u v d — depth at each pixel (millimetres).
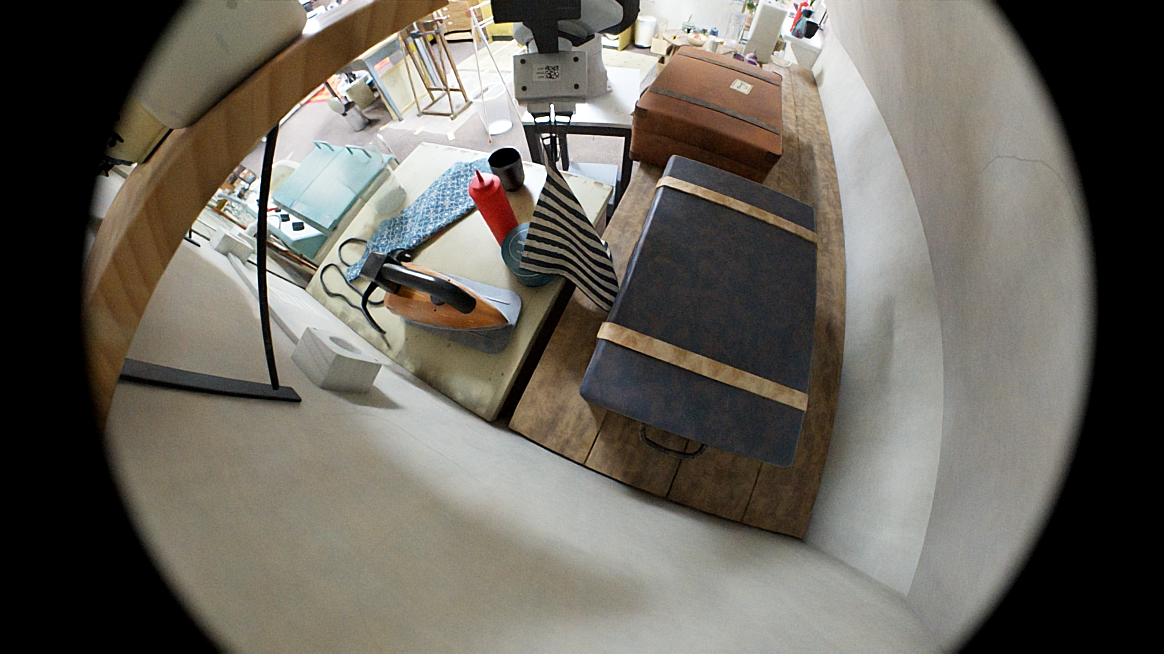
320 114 2584
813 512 346
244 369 127
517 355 451
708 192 401
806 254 362
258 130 54
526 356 471
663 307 338
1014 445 77
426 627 60
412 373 442
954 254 208
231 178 1764
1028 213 77
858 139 548
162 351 70
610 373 310
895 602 129
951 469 155
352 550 75
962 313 189
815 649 83
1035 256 75
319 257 557
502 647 65
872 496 257
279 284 403
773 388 291
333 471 113
